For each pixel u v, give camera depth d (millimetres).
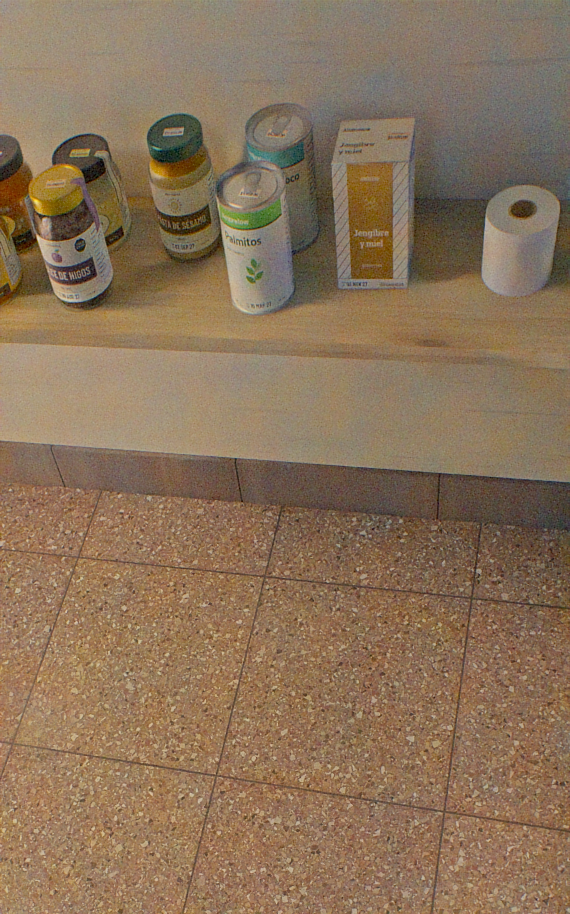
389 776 1283
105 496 1598
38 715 1414
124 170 1152
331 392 1340
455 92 995
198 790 1317
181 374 1379
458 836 1230
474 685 1327
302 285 1053
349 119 1042
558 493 1371
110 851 1294
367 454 1413
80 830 1316
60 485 1618
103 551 1542
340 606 1423
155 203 1061
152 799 1321
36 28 1046
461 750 1285
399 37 967
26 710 1422
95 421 1494
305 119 1009
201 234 1071
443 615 1388
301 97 1036
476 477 1392
